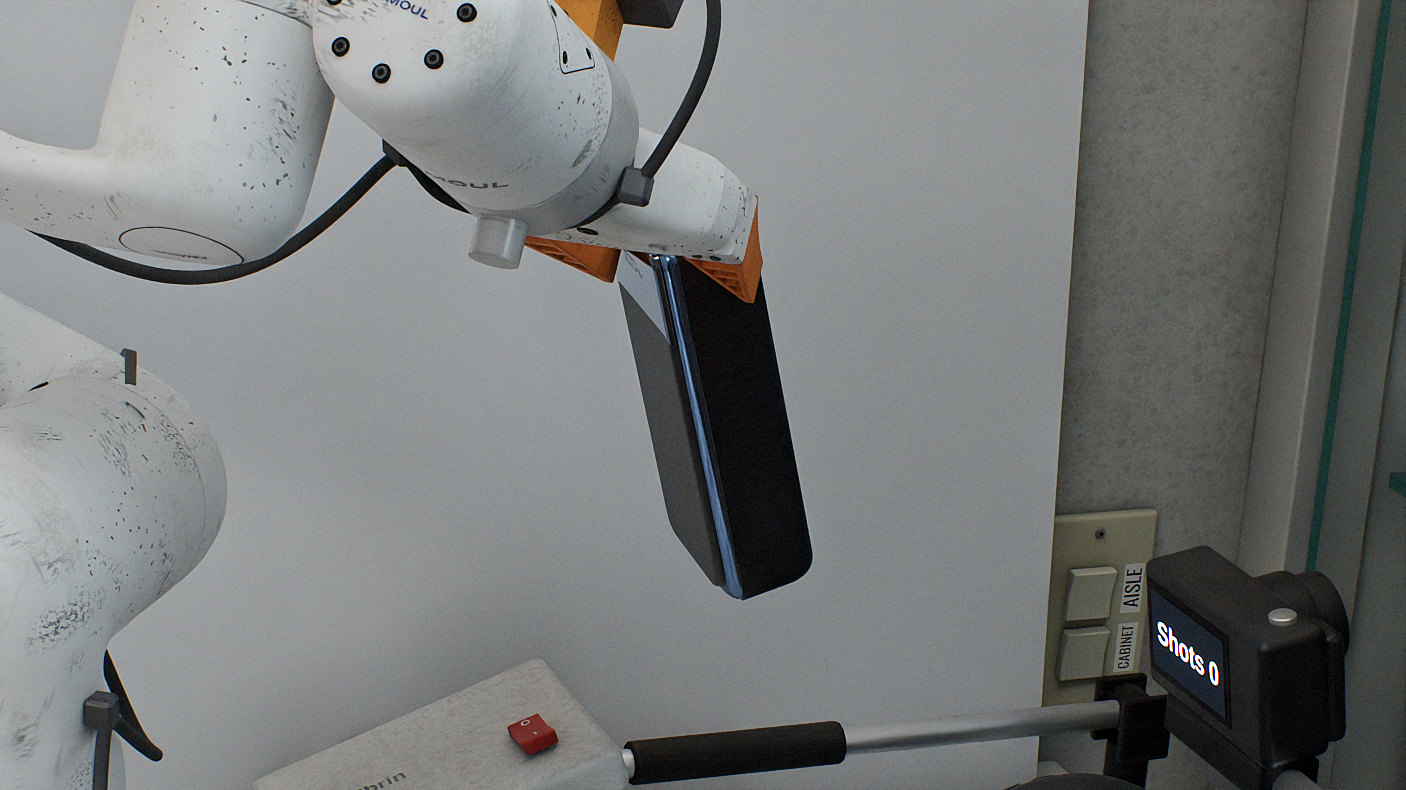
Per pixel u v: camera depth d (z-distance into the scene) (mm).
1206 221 1767
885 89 1651
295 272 1561
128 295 1534
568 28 1172
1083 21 1683
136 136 1139
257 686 1603
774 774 1720
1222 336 1794
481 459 1618
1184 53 1730
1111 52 1714
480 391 1610
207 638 1588
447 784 1528
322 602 1605
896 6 1643
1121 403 1783
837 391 1681
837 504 1696
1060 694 1820
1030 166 1692
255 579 1590
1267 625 1557
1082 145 1725
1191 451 1810
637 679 1678
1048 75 1683
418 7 1120
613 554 1656
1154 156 1743
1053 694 1818
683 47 1607
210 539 1324
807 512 1691
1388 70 1725
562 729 1545
